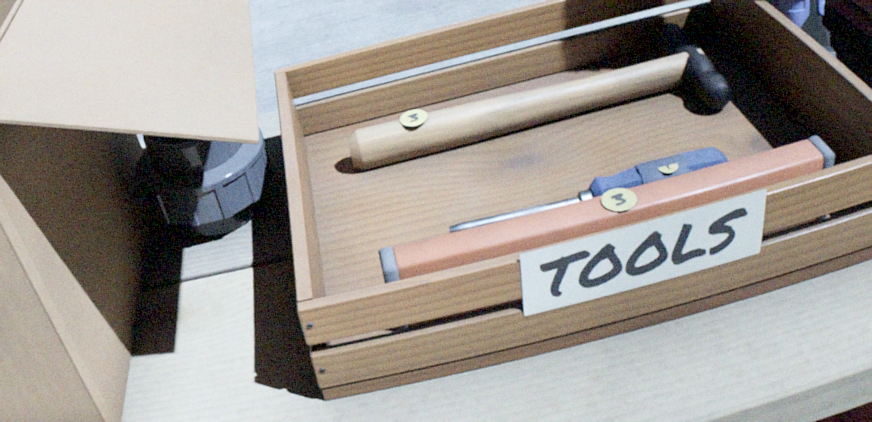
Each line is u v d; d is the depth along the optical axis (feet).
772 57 1.612
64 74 1.509
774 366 1.175
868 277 1.188
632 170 1.573
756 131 1.592
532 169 1.848
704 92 1.699
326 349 1.541
